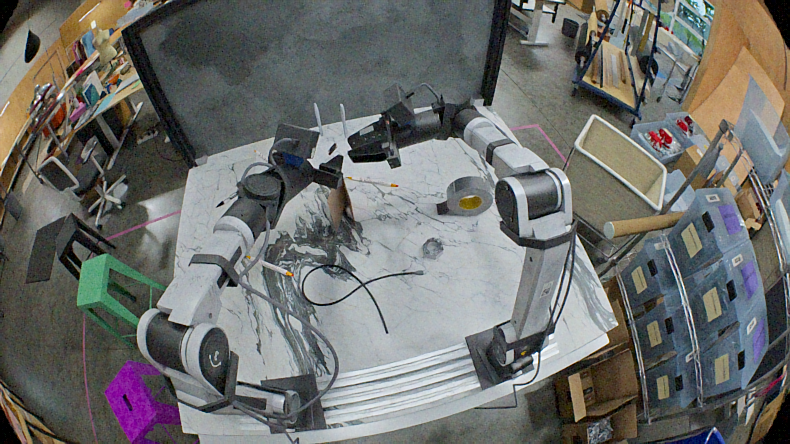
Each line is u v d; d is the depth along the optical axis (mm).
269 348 672
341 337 690
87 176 1705
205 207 905
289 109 992
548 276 393
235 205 386
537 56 3213
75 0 3592
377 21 806
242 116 952
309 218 871
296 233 845
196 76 766
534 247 368
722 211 648
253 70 828
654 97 2989
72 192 1517
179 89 775
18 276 1553
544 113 2542
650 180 1446
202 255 315
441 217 864
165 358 227
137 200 2114
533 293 409
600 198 1456
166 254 1824
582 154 1378
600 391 1226
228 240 345
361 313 722
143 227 1955
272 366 648
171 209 2041
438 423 1295
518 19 3984
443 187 921
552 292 421
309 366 651
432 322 706
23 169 3098
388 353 669
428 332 693
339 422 556
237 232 359
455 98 559
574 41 3683
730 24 1170
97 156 1830
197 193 939
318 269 786
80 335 1392
